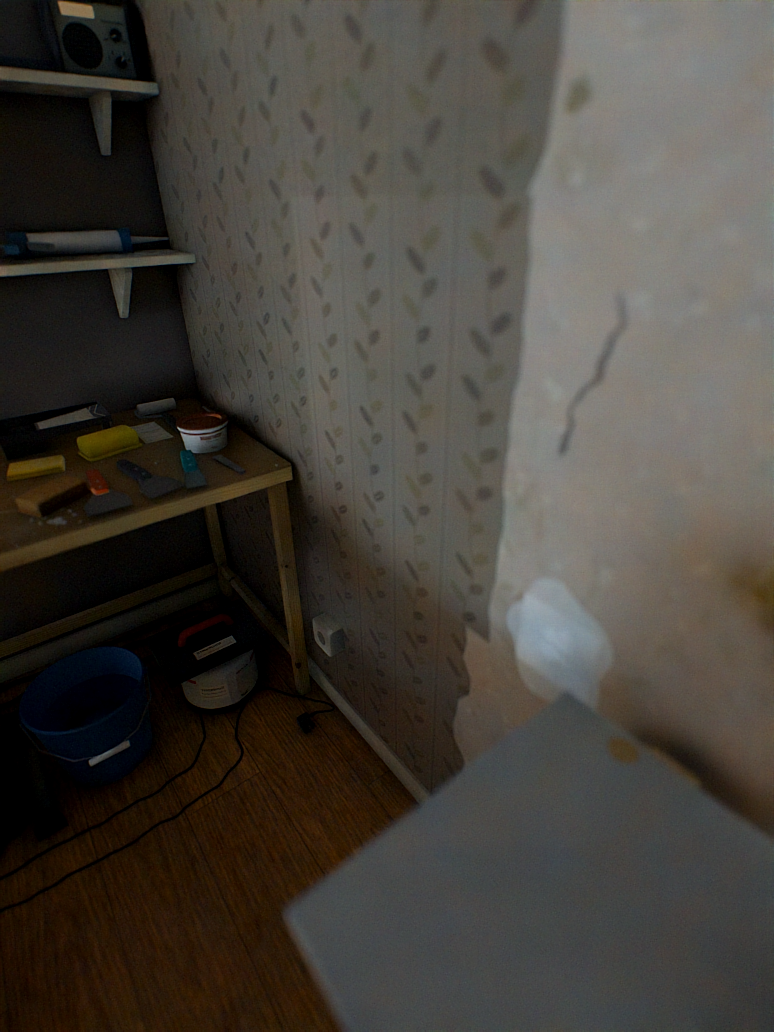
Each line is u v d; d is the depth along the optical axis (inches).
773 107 15.83
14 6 44.62
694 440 20.69
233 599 78.70
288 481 53.18
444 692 41.98
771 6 15.19
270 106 35.67
